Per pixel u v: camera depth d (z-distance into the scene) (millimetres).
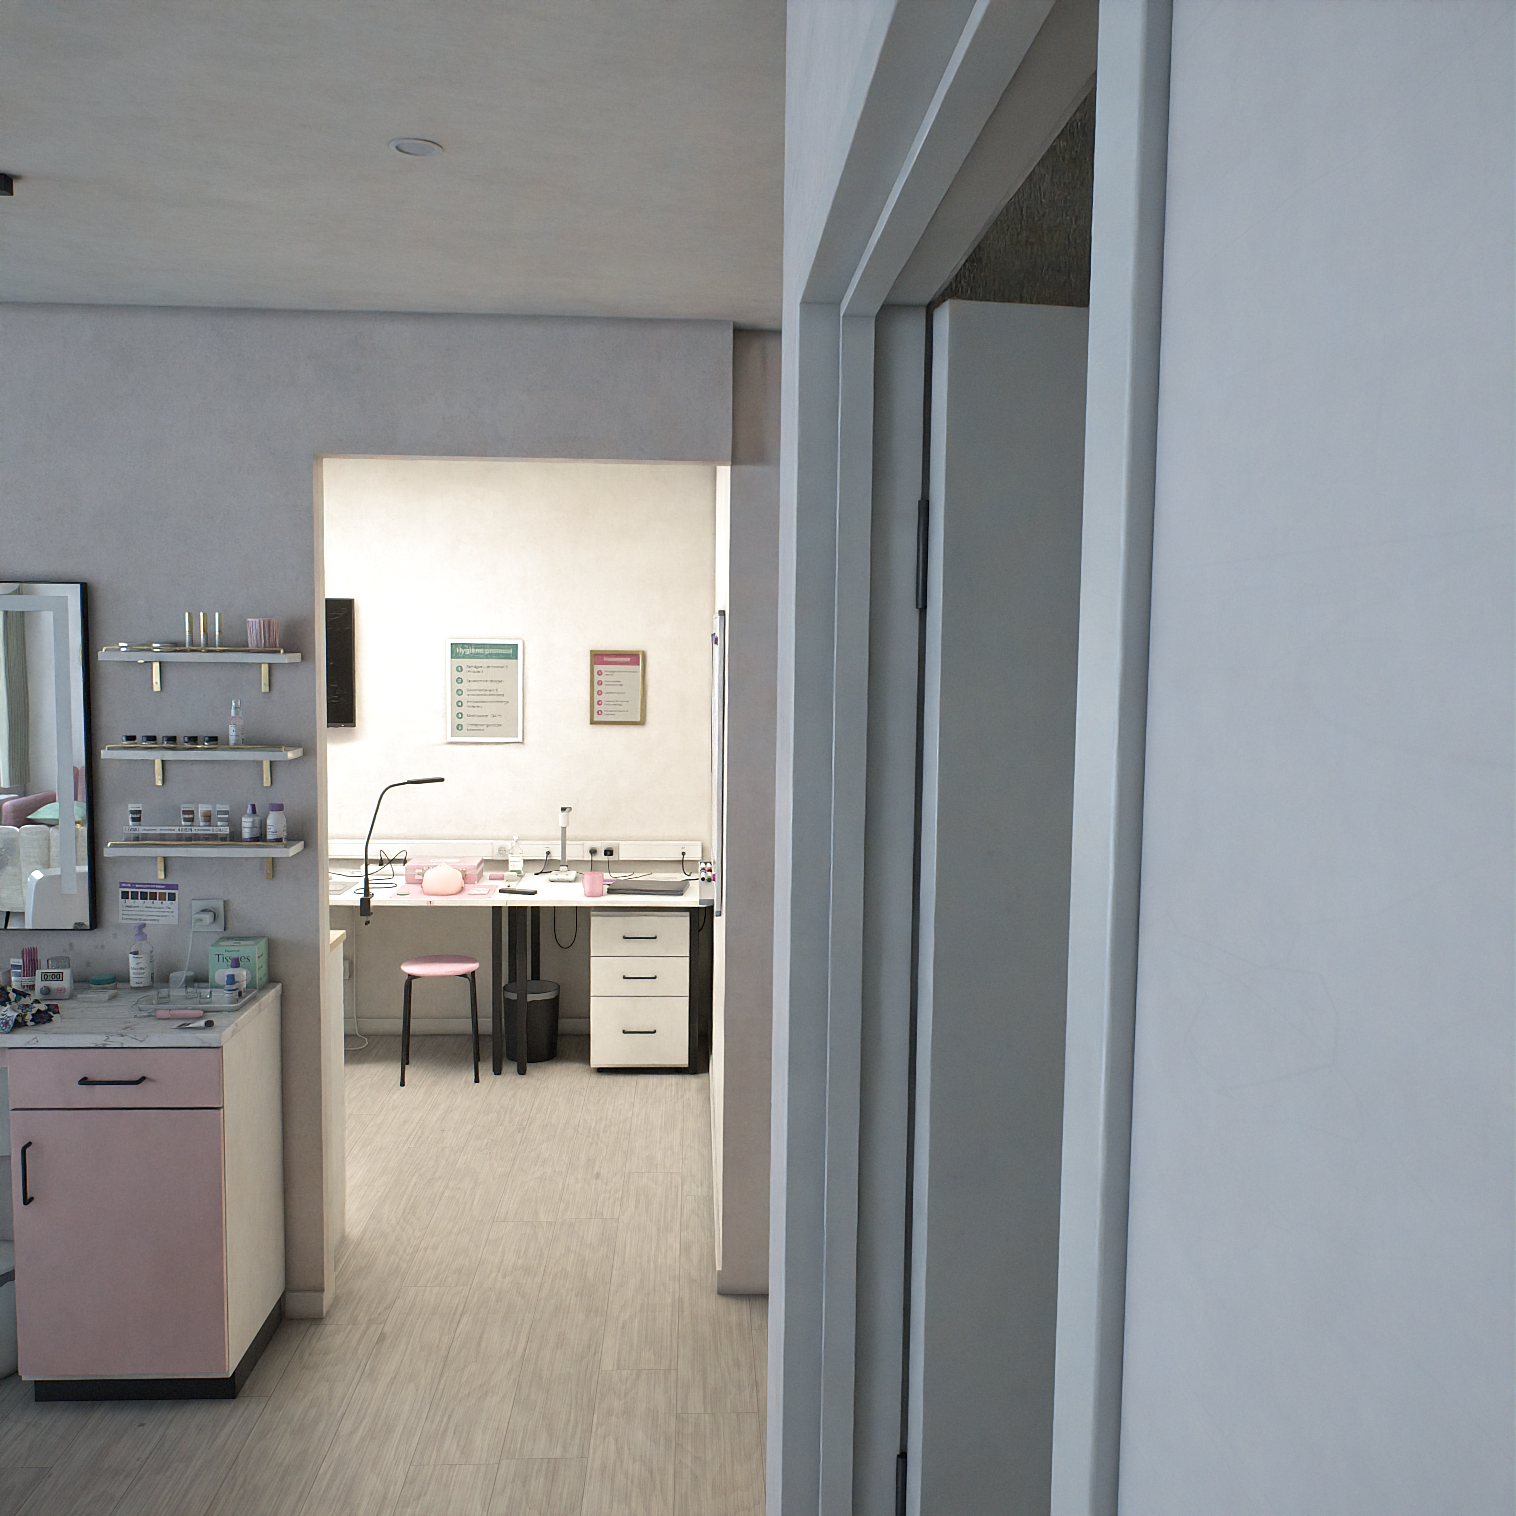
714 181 2478
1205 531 249
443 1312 3792
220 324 3530
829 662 1196
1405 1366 177
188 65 1995
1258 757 224
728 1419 3296
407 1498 2981
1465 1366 163
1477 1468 160
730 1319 3775
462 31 1869
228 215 2724
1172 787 264
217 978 3546
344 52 1942
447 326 3558
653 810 6353
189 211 2701
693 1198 4576
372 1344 3618
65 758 3569
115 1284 3245
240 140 2301
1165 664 269
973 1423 1222
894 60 671
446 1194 4582
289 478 3571
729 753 3789
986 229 970
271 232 2838
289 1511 2932
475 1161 4868
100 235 2877
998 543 1157
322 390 3556
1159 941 271
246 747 3496
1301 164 210
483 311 3521
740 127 2211
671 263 3036
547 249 2937
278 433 3560
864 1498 1263
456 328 3560
